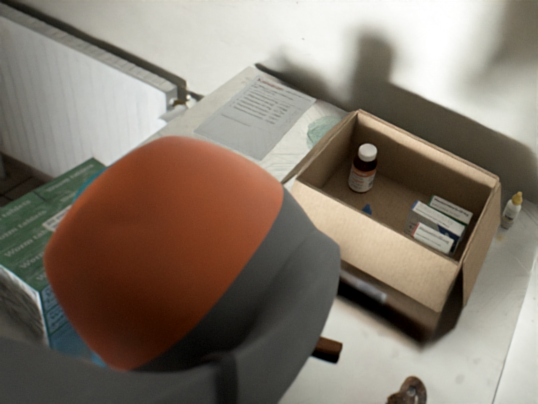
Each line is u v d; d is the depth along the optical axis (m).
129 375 0.263
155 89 1.408
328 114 1.243
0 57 1.583
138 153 0.350
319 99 1.274
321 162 1.007
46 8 1.526
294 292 0.341
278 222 0.364
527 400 1.540
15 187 1.944
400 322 0.915
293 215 0.379
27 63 1.548
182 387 0.268
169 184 0.335
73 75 1.504
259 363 0.304
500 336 0.937
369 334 0.890
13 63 1.580
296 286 0.344
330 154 1.036
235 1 1.262
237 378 0.288
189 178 0.341
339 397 0.815
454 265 0.867
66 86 1.543
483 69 1.093
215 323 0.329
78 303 0.318
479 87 1.118
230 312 0.332
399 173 1.119
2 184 1.942
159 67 1.476
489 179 1.034
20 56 1.550
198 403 0.273
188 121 1.140
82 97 1.554
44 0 1.513
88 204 0.326
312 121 1.215
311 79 1.290
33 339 0.798
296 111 1.226
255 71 1.299
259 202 0.360
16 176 1.973
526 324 1.402
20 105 1.663
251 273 0.341
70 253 0.315
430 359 0.882
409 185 1.125
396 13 1.110
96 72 1.469
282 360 0.320
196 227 0.331
